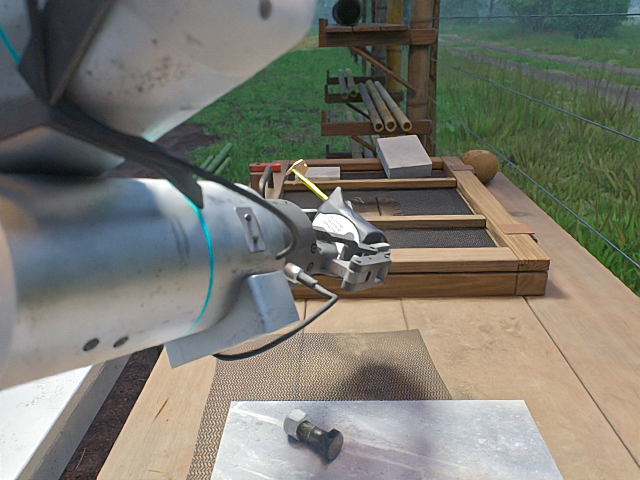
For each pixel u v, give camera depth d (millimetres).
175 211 276
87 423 499
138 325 253
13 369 207
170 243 263
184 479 424
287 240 368
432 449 443
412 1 2164
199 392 524
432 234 804
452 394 511
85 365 250
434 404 495
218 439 463
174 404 508
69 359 231
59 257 212
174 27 178
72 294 216
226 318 318
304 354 579
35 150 232
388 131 2317
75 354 231
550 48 17887
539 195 3537
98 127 209
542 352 570
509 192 1086
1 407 454
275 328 306
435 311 655
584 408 487
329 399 507
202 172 233
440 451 441
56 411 447
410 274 677
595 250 2519
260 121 6437
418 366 551
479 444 447
